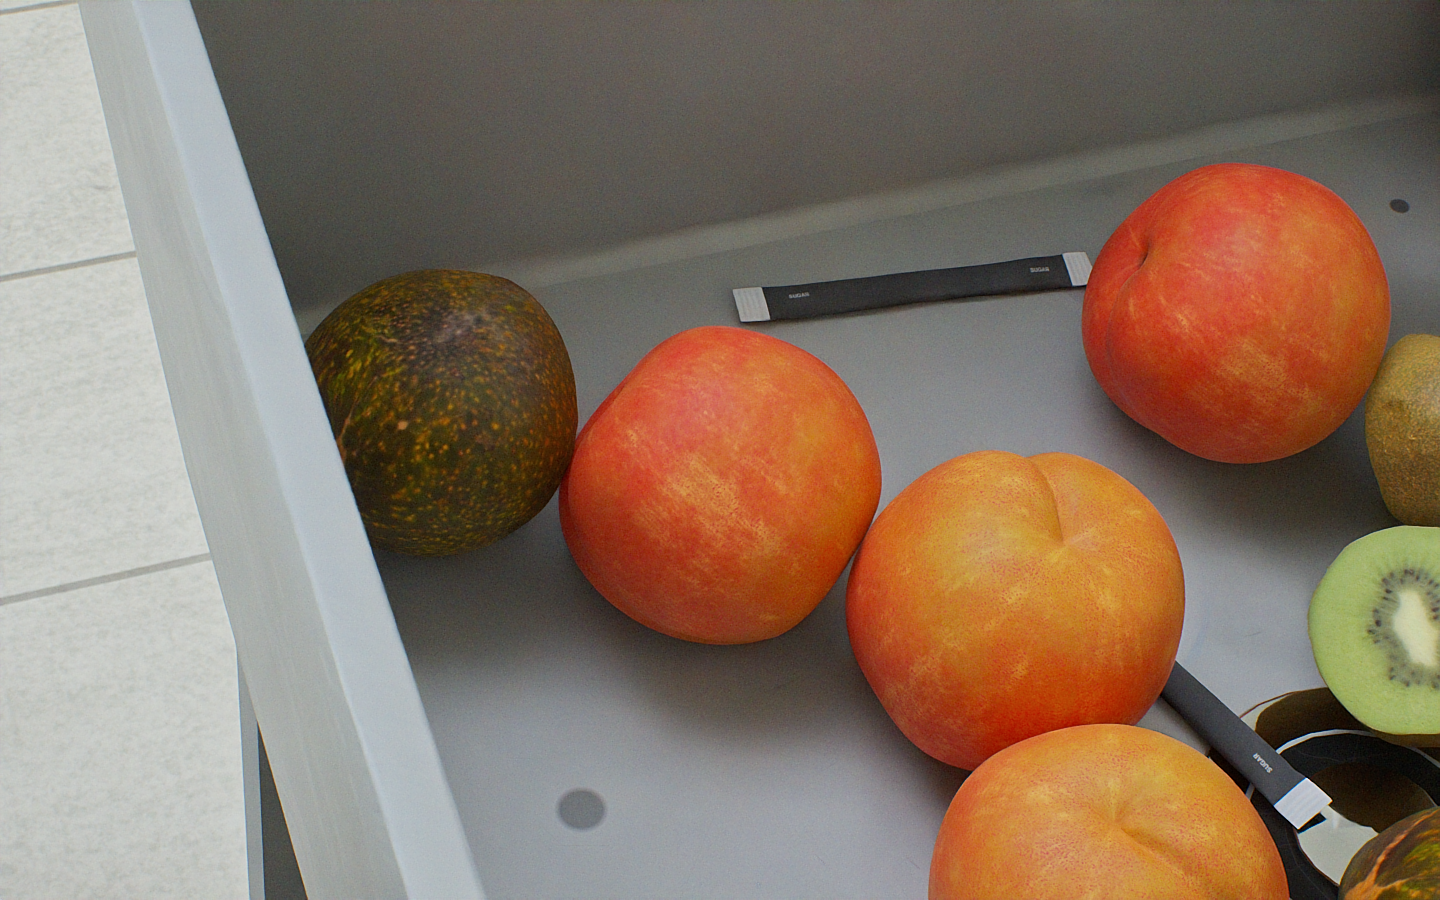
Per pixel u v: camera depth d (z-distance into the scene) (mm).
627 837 652
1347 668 670
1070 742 594
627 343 758
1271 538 729
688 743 671
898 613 632
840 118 772
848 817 660
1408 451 702
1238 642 705
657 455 634
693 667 686
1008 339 770
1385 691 664
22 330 1472
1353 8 813
